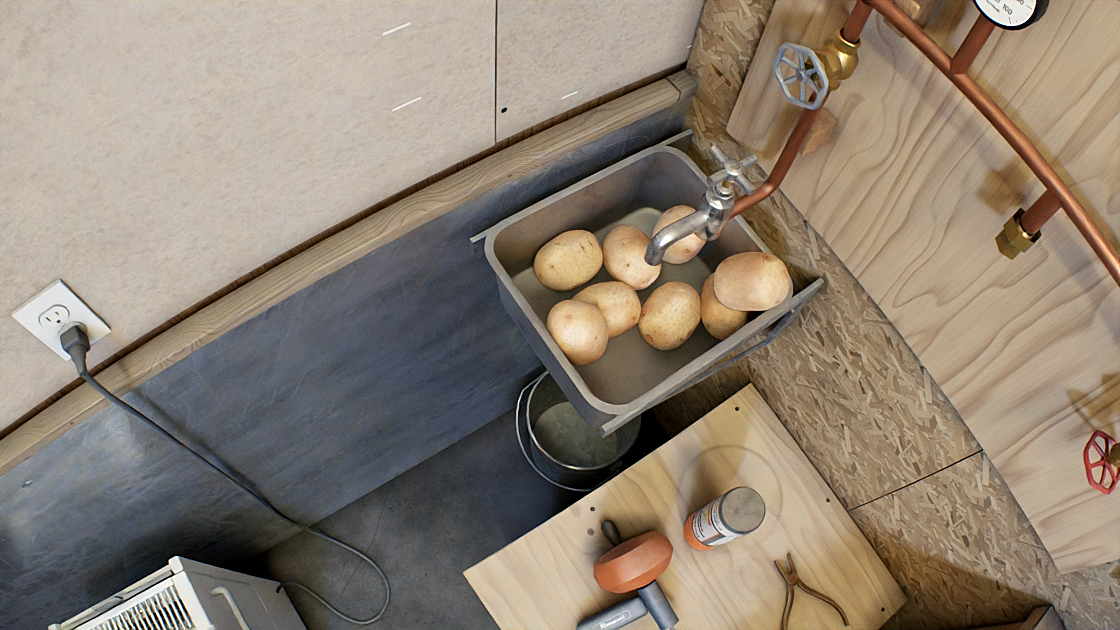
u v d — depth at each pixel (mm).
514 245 904
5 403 562
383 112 643
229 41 459
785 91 583
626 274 914
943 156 579
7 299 475
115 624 833
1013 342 595
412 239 805
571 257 911
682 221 692
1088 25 368
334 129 619
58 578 885
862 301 821
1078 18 373
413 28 574
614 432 1650
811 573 1026
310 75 545
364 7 520
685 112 948
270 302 718
